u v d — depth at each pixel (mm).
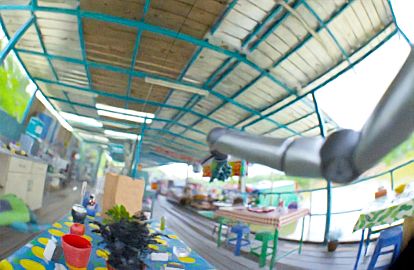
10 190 663
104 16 1585
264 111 3543
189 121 4835
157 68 2718
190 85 3032
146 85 3195
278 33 1913
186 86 2978
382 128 89
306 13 1526
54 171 2817
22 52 1739
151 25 1826
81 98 3688
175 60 2545
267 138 298
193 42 2027
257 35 2066
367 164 104
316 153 188
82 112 4570
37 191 1239
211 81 3085
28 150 1350
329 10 1344
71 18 1595
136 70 2744
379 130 93
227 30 2002
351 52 1662
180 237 2175
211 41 2176
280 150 249
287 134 4303
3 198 98
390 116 79
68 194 2879
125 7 1629
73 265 186
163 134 6454
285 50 2102
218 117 4232
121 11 1663
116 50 2264
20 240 376
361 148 114
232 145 355
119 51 2290
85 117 4636
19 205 122
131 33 2011
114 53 2320
